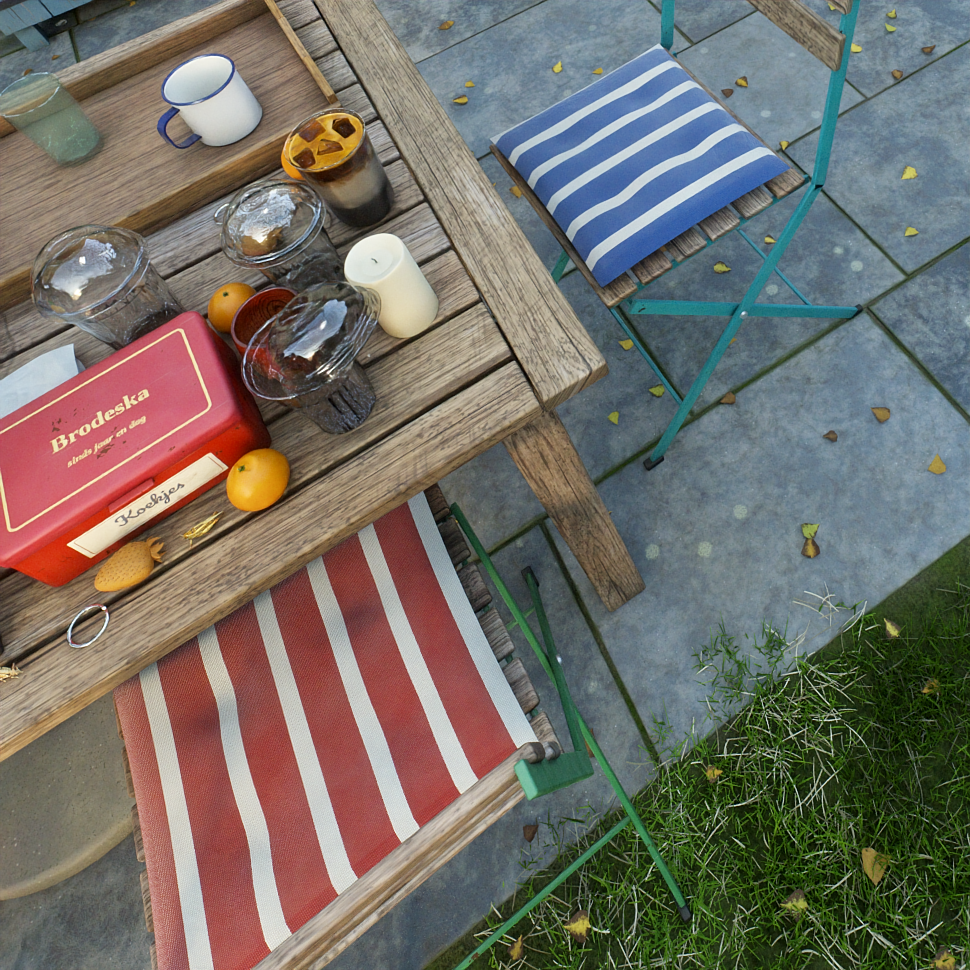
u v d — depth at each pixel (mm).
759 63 2186
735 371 1682
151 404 853
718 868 1236
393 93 1198
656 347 1738
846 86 2094
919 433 1556
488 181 1074
